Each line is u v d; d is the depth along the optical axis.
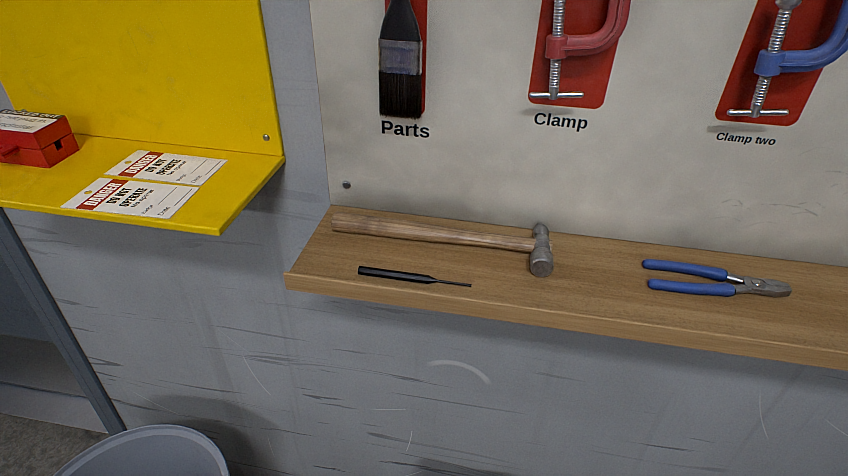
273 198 0.816
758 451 0.963
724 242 0.698
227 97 0.713
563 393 0.966
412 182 0.731
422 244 0.706
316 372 1.066
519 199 0.716
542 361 0.925
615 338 0.861
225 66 0.686
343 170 0.740
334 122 0.697
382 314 0.928
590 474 1.105
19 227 0.966
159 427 1.062
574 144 0.654
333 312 0.948
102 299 1.050
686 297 0.631
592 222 0.716
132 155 0.746
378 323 0.944
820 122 0.586
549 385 0.960
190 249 0.918
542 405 0.998
